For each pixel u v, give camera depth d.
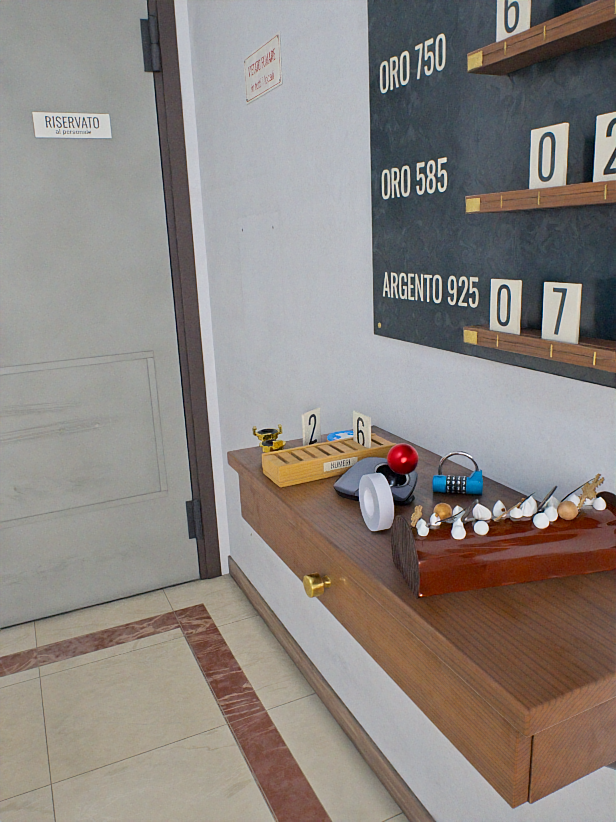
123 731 1.685
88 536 2.219
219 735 1.659
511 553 0.684
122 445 2.202
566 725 0.561
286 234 1.553
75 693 1.837
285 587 1.937
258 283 1.771
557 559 0.693
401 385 1.185
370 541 0.801
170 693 1.824
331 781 1.502
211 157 1.981
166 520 2.328
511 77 0.807
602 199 0.651
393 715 1.408
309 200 1.415
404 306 1.104
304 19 1.313
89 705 1.787
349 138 1.222
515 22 0.730
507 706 0.525
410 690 0.697
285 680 1.859
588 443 0.806
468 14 0.858
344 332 1.357
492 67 0.779
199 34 1.918
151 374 2.189
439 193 0.972
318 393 1.520
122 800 1.471
